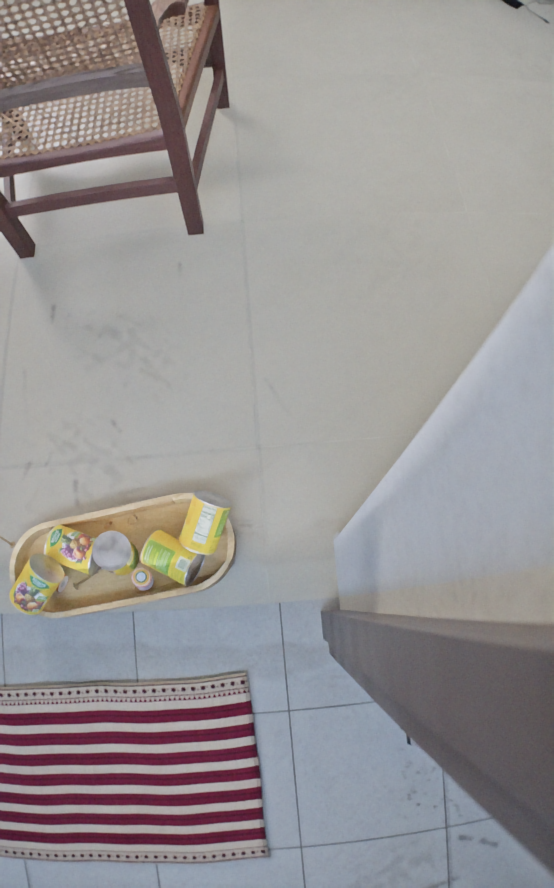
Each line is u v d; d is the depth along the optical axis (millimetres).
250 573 1131
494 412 275
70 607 1095
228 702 1043
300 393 1244
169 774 998
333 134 1478
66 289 1332
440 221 1383
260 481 1187
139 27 719
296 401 1238
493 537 286
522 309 230
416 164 1444
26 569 1004
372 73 1566
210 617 1103
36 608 1023
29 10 642
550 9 1738
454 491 349
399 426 1220
